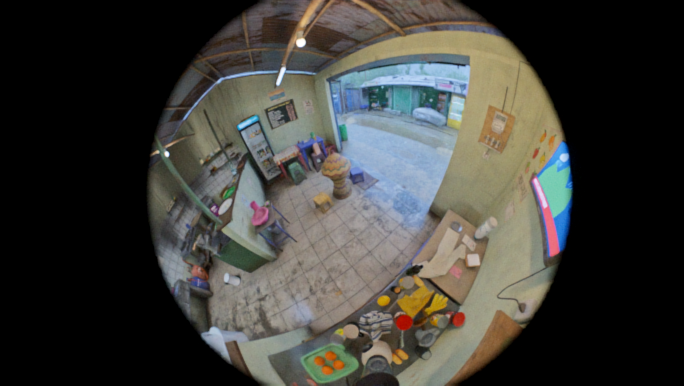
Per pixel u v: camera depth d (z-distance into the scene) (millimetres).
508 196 622
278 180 3177
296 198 2545
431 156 3304
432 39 527
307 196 2553
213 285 931
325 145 3823
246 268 1241
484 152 837
